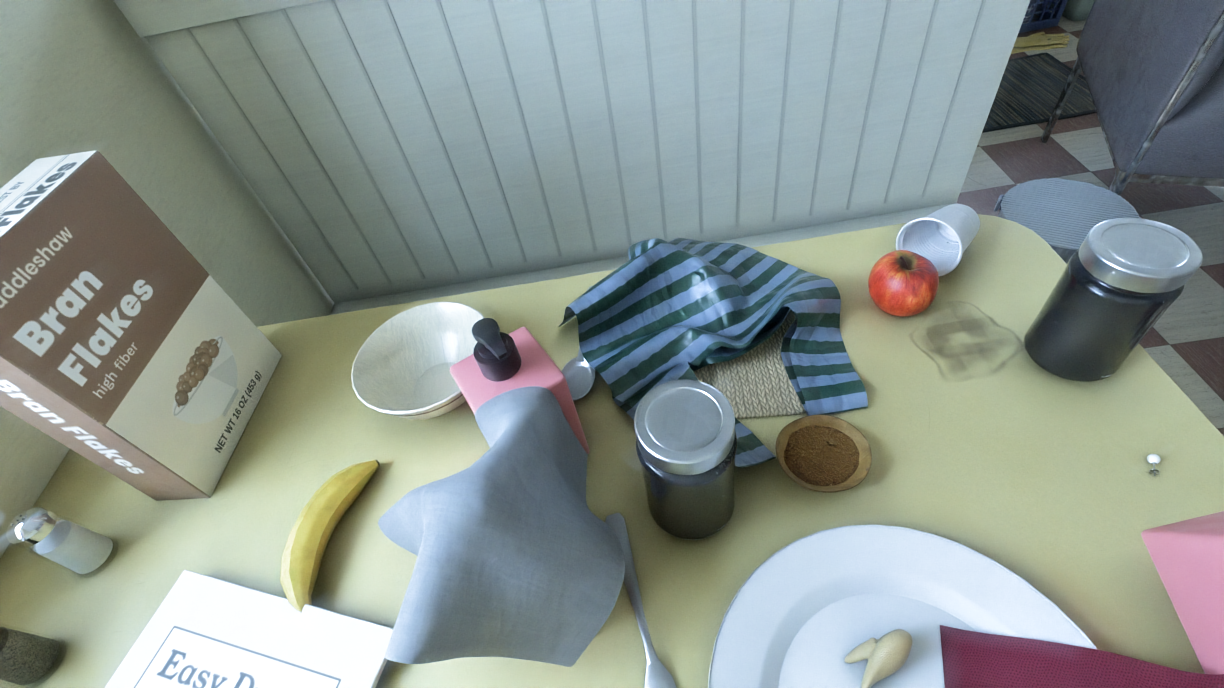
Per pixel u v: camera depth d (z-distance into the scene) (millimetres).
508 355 456
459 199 1103
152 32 848
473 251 1198
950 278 644
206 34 862
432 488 360
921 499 489
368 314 757
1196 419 498
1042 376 547
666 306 658
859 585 444
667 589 473
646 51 921
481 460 375
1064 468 488
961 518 474
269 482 605
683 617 457
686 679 429
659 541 500
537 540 365
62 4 761
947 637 415
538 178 1078
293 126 975
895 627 425
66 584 562
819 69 960
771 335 597
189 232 921
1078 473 483
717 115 1009
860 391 552
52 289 467
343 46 886
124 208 534
